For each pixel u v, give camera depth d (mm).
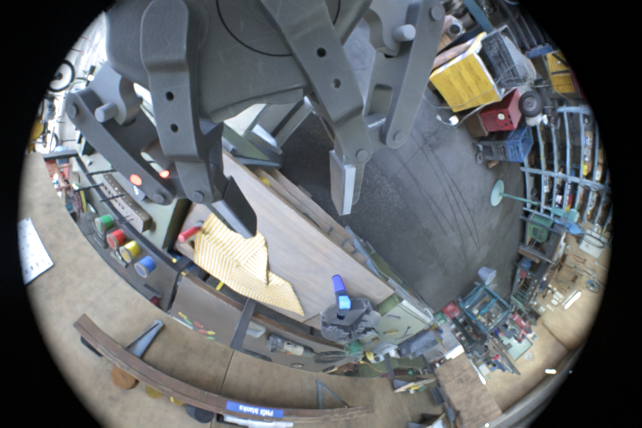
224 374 275
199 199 53
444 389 812
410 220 1366
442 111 968
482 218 1449
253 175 396
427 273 1702
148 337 203
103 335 78
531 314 2265
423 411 489
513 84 339
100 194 291
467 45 386
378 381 590
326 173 1149
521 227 1658
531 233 1392
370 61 816
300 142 1046
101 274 185
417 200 1288
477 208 1382
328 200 1235
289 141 1037
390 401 490
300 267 505
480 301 1978
